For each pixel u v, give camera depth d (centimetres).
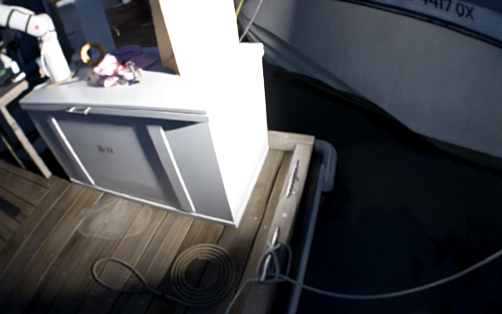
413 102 160.9
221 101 77.9
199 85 81.9
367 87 179.6
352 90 209.0
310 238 109.4
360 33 152.5
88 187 137.0
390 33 137.9
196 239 109.6
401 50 142.2
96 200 130.6
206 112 71.6
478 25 101.2
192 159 89.4
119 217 121.2
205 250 105.4
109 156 106.1
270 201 121.3
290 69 255.7
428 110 156.4
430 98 149.8
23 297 87.9
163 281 96.0
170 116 76.8
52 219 122.3
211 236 110.2
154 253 105.6
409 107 165.5
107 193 132.6
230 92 83.3
